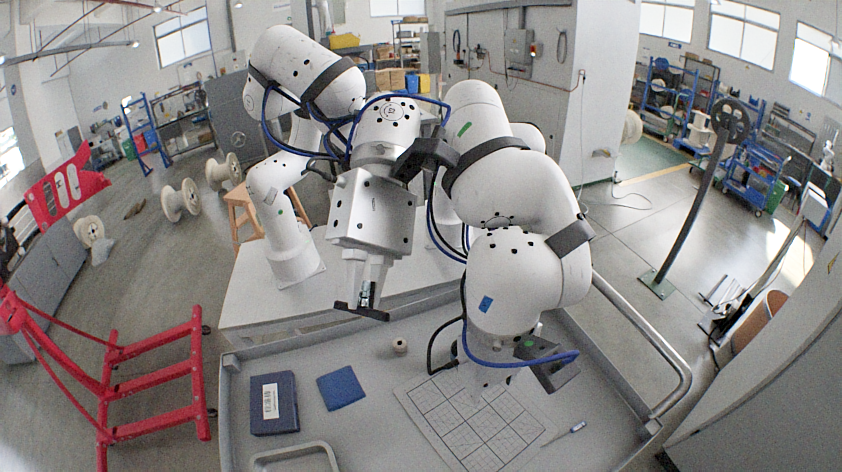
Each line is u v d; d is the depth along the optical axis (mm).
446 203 677
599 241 1944
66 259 1393
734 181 2615
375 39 7717
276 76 327
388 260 316
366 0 6881
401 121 315
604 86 2001
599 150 2374
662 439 803
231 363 438
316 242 761
